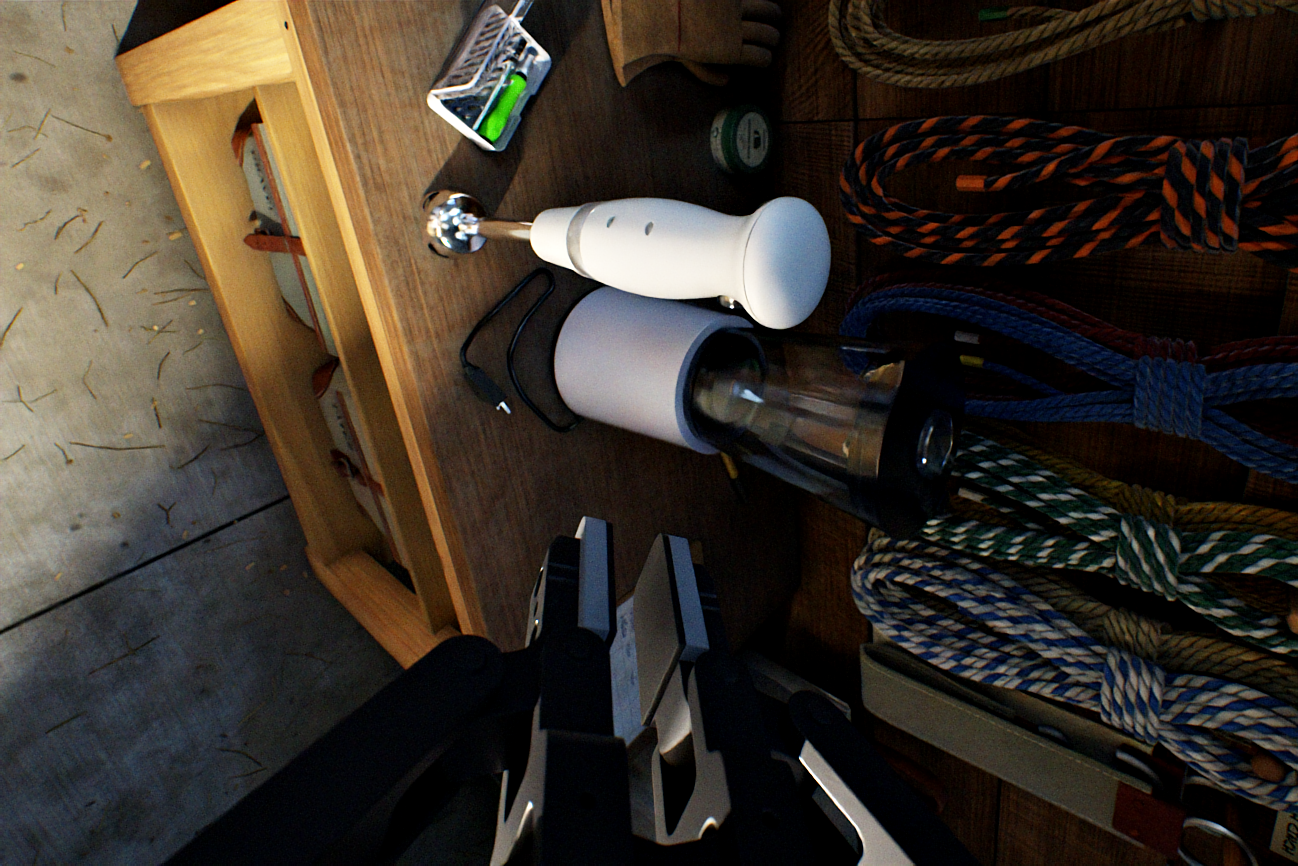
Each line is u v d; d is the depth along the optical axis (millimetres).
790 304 365
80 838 1130
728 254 371
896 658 891
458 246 590
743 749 114
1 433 983
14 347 979
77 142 996
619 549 847
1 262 956
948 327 869
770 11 829
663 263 402
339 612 1402
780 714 131
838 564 1144
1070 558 659
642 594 165
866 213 702
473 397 658
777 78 908
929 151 635
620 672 879
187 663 1208
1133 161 539
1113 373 580
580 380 690
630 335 659
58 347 1015
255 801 81
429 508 750
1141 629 699
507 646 738
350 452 1162
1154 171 532
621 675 882
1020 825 1074
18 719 1047
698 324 635
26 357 990
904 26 779
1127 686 652
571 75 685
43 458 1022
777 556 1143
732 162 849
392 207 571
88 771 1124
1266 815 714
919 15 764
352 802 85
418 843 1637
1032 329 615
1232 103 613
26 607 1033
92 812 1136
